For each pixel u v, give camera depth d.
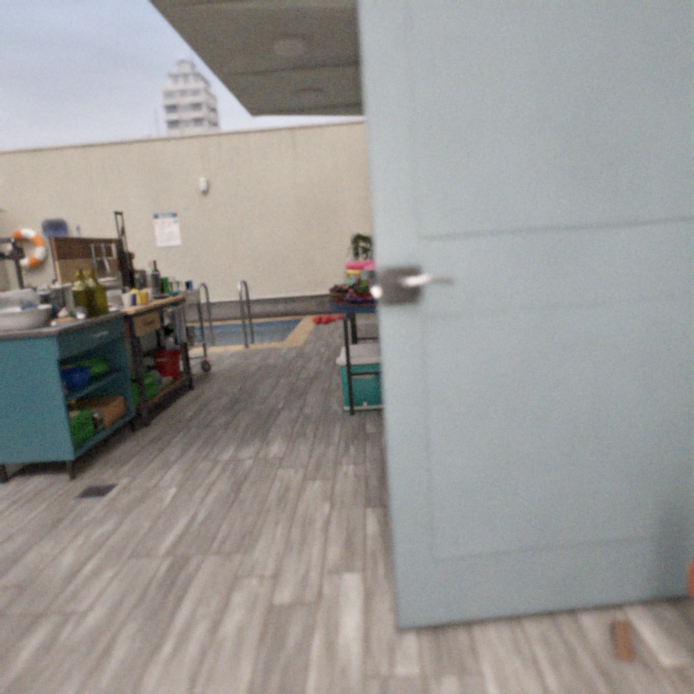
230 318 8.943
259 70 4.848
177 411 3.858
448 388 1.375
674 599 1.555
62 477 2.799
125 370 3.392
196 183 8.514
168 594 1.753
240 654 1.466
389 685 1.326
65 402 2.694
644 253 1.349
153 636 1.562
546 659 1.371
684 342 1.398
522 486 1.441
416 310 1.334
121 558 1.988
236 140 8.367
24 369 2.653
